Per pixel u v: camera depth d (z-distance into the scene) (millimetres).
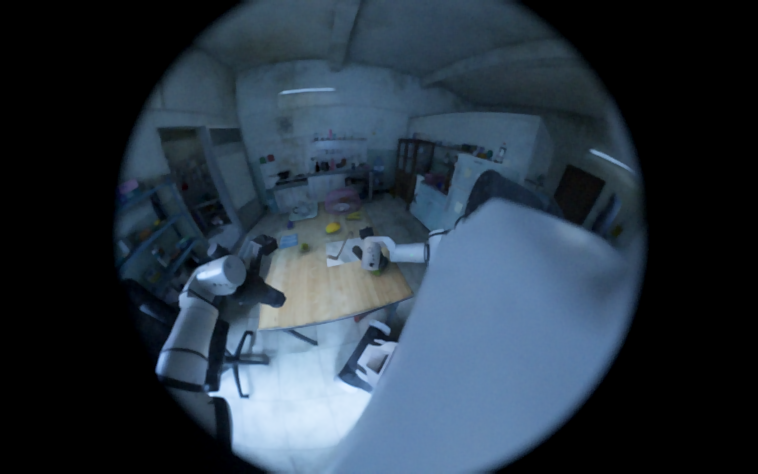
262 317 428
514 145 1005
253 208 2132
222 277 145
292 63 1223
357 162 2751
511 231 52
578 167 1018
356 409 489
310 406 449
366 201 3181
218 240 1689
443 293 57
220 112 926
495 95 1839
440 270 73
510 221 57
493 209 77
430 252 421
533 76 675
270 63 1042
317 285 624
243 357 576
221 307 848
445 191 1877
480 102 2538
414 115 2699
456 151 1854
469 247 69
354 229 1041
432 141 2290
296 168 2572
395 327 1069
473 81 1658
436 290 62
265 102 1499
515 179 1028
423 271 1632
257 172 2227
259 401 347
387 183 3659
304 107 1893
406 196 2818
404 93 2299
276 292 308
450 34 659
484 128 1279
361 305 564
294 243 851
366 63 1666
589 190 918
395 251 455
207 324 89
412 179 2498
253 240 274
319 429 318
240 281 181
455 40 741
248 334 734
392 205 3148
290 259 740
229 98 991
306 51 1049
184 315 63
